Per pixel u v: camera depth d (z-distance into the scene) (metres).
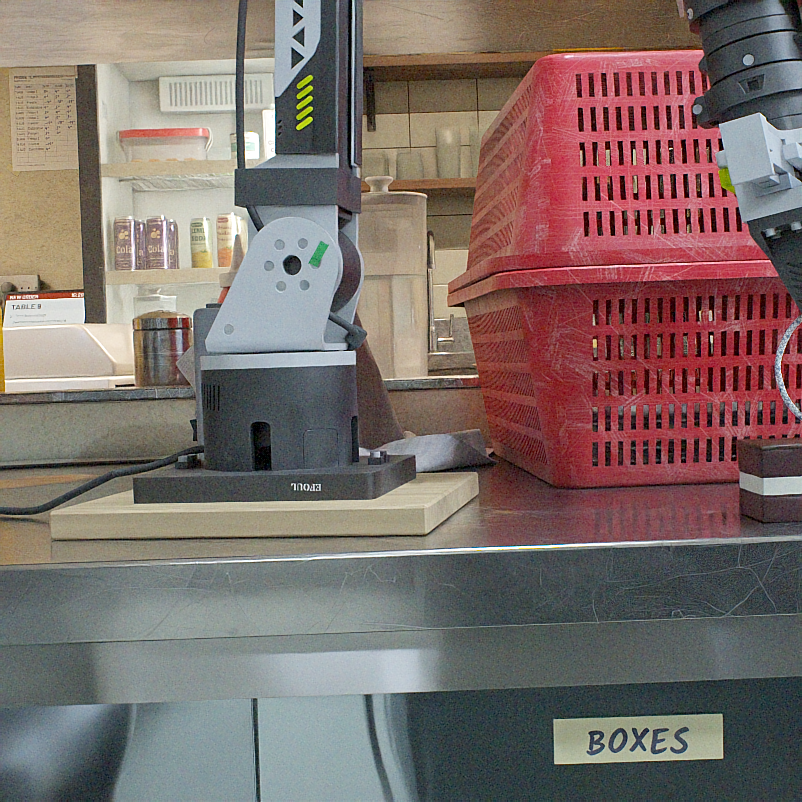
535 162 1.010
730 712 0.780
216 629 0.720
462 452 1.215
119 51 1.375
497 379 1.223
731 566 0.724
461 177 4.274
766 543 0.724
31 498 1.082
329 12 0.848
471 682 0.753
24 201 4.259
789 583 0.725
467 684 0.753
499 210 1.138
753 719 0.781
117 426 1.488
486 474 1.153
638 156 1.001
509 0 1.231
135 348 1.671
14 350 2.565
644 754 0.778
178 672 0.750
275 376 0.848
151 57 1.407
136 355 1.670
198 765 0.755
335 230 0.855
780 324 0.990
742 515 0.815
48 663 0.748
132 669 0.749
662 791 0.780
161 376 1.656
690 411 0.997
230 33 1.317
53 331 2.530
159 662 0.749
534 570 0.722
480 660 0.753
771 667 0.756
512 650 0.753
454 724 0.778
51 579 0.717
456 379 1.496
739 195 0.797
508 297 1.059
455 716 0.777
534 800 0.779
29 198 4.259
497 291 1.111
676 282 0.981
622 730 0.778
